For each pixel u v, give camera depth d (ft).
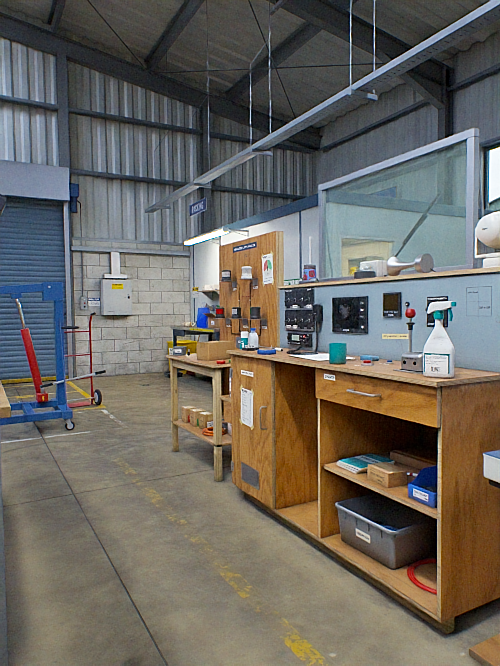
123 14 26.718
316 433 9.347
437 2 23.040
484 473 5.510
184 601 6.703
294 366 9.056
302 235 21.081
